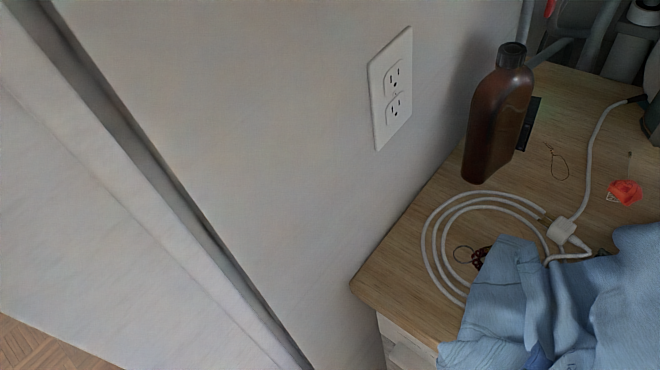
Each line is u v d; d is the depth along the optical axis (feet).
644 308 1.303
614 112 2.187
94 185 0.680
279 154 1.019
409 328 1.655
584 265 1.661
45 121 0.560
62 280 0.708
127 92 0.643
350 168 1.353
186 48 0.692
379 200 1.678
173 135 0.746
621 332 1.312
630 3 2.366
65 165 0.629
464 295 1.661
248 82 0.835
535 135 2.161
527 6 1.578
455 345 1.538
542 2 2.366
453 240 1.843
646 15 2.180
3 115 0.538
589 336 1.459
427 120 1.721
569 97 2.301
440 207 1.939
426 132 1.773
